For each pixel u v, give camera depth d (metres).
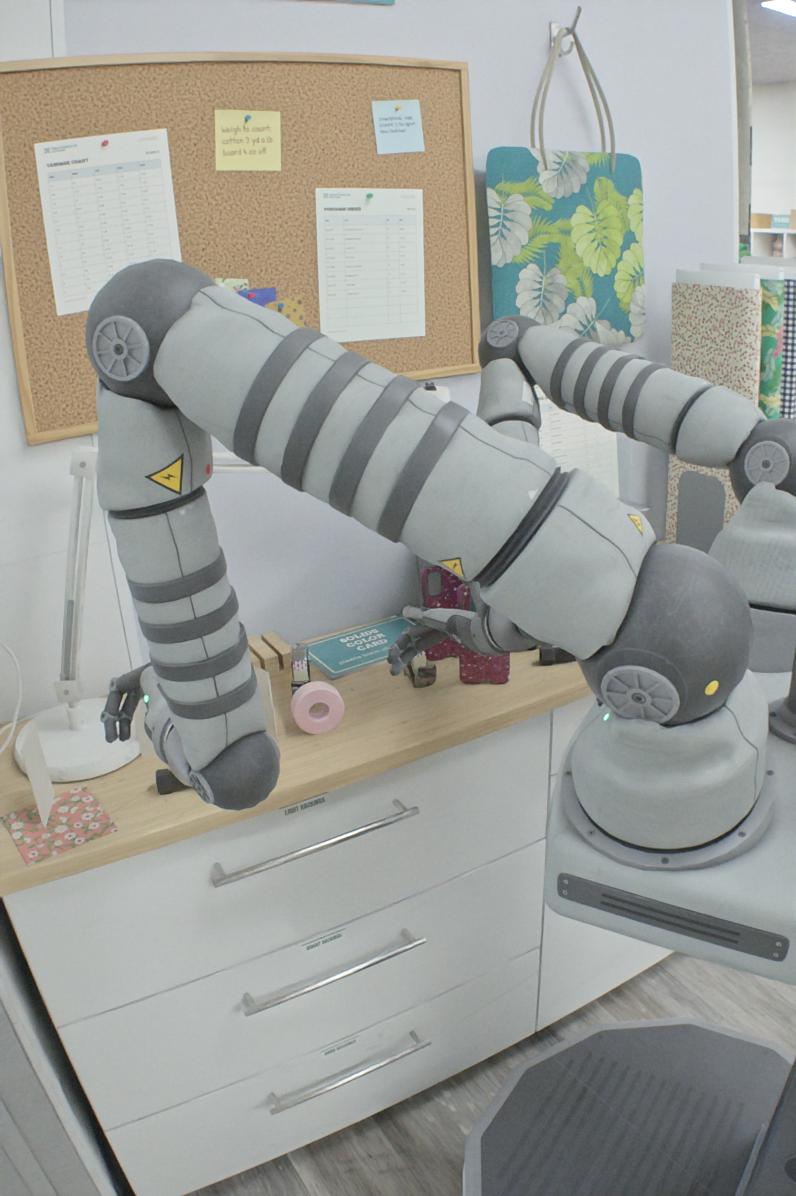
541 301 1.445
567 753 0.707
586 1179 1.081
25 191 1.035
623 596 0.518
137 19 1.033
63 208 1.067
